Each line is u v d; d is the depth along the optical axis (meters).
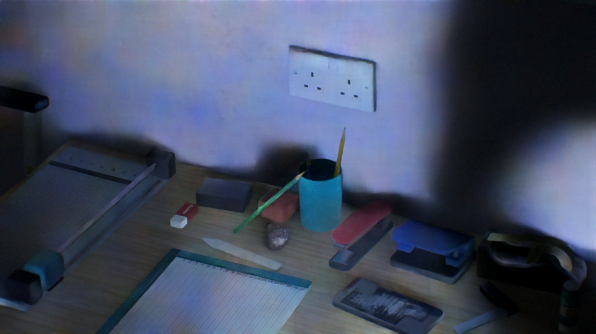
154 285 2.201
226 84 2.407
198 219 2.359
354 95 2.292
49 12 2.501
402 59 2.233
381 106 2.292
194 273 2.224
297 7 2.272
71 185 2.425
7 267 2.234
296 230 2.325
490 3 2.121
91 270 2.249
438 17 2.170
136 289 2.187
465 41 2.170
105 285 2.215
